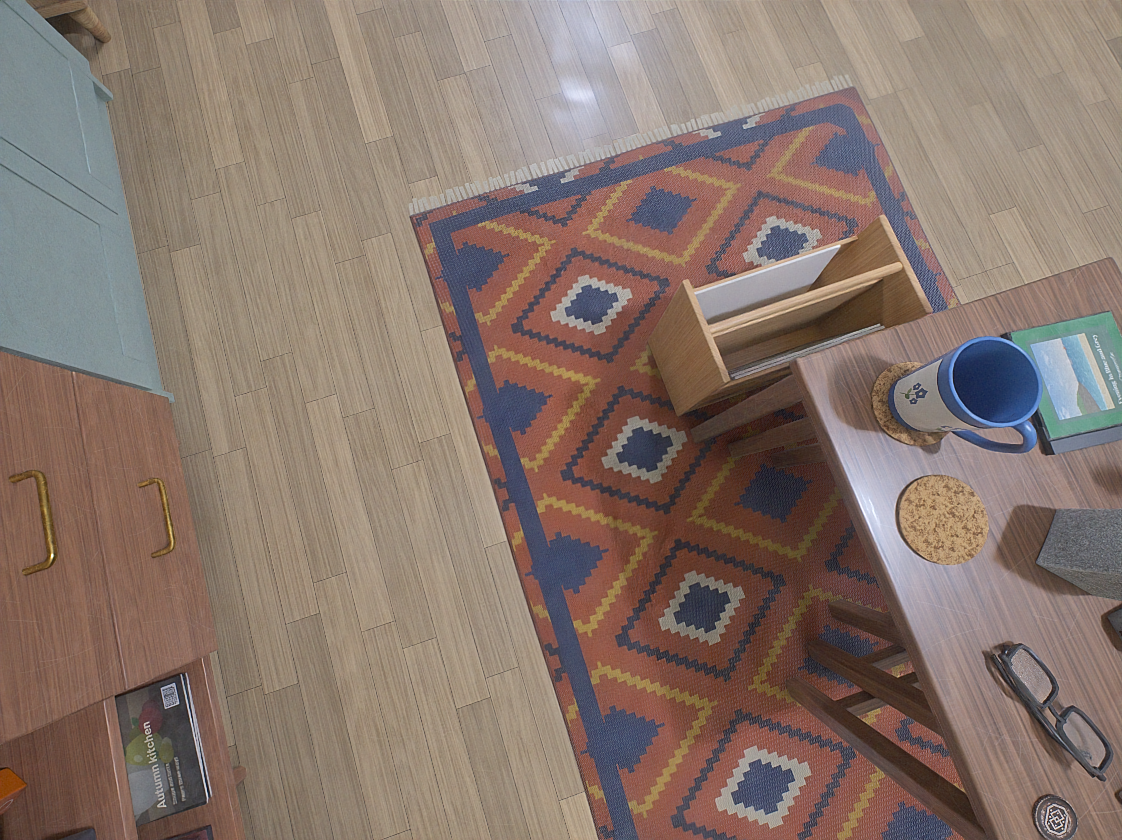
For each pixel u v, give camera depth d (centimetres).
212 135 117.0
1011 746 49.3
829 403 55.2
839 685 96.8
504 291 110.4
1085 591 51.9
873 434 54.6
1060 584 52.0
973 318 56.9
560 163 116.2
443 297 109.9
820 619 98.8
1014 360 46.2
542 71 120.4
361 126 117.6
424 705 96.2
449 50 121.3
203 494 102.9
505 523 101.7
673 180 115.2
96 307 91.1
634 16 123.2
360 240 112.7
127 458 81.6
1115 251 113.1
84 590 67.6
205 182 114.9
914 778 62.2
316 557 100.8
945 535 52.3
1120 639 51.1
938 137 117.9
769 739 95.1
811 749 94.8
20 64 91.6
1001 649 50.9
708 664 97.3
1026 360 45.3
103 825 65.9
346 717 95.8
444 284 110.4
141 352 98.1
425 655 97.8
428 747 95.0
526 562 100.5
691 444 104.7
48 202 87.9
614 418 105.5
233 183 114.9
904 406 51.5
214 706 85.6
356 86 119.5
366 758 94.6
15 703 55.8
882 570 52.5
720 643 98.0
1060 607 51.6
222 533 101.5
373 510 102.5
